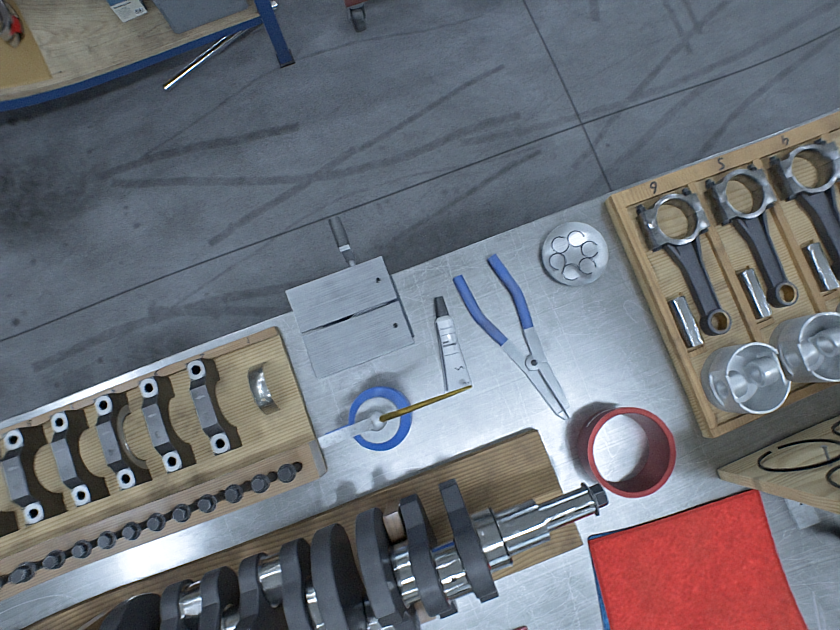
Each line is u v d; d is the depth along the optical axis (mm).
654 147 1586
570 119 1596
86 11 1367
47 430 639
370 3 1642
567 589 628
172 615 514
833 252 649
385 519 546
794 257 654
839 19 1633
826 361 631
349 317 638
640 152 1584
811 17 1636
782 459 583
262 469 595
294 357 660
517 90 1607
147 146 1586
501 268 660
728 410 622
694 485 642
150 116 1598
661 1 1646
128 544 585
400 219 1559
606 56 1622
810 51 1624
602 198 685
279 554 536
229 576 559
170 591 533
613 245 677
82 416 634
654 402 654
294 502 640
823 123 672
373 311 605
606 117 1597
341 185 1571
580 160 1581
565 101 1603
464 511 526
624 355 661
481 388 656
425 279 672
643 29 1634
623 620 617
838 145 679
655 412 653
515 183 1572
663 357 661
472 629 623
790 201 670
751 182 657
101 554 584
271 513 638
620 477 643
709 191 651
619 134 1591
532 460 624
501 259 675
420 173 1576
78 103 1604
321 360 598
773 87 1612
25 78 1345
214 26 1363
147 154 1583
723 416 637
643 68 1618
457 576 464
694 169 664
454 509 534
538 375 654
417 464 645
